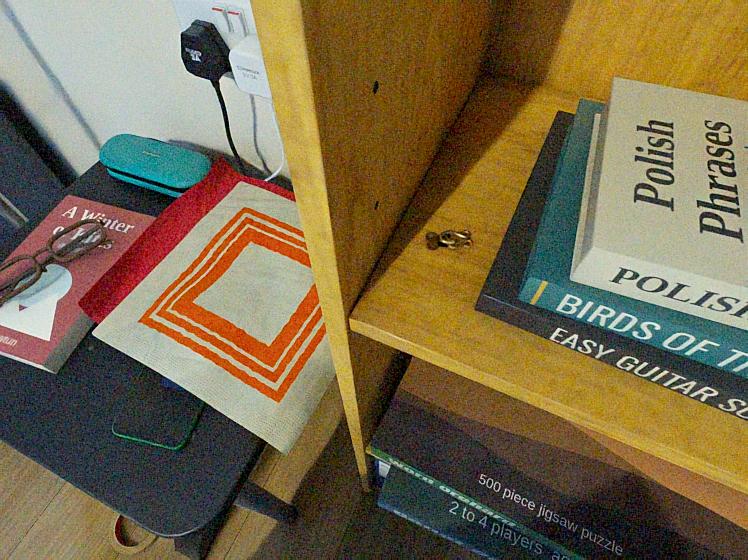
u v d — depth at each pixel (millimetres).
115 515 844
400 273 251
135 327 460
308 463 909
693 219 186
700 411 206
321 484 886
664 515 384
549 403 213
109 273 469
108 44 570
